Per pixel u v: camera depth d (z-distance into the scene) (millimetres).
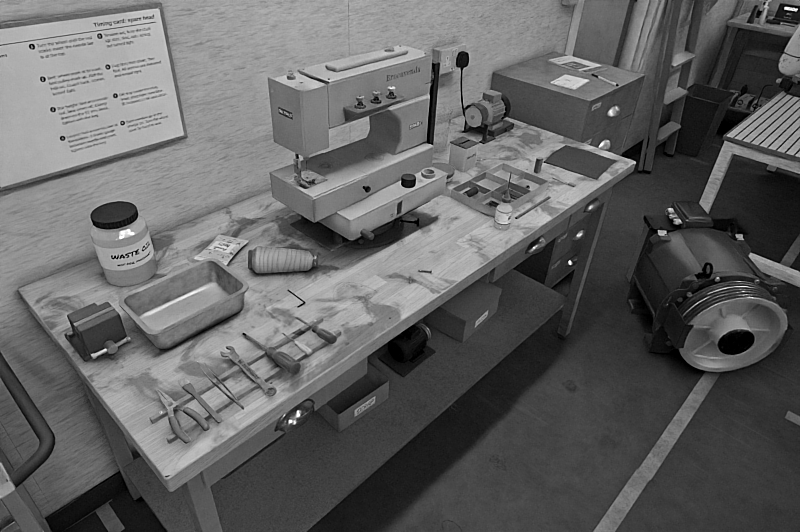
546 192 1774
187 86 1382
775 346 2221
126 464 1669
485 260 1456
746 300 2090
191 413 995
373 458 1720
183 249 1443
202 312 1152
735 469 1970
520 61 2443
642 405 2190
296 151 1238
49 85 1153
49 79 1148
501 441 2028
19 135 1152
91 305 1161
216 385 1057
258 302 1284
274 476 1657
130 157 1355
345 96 1239
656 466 1966
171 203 1491
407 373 2004
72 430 1574
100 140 1275
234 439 999
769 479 1943
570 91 2156
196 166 1497
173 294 1263
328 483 1645
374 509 1796
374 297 1315
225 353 1127
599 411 2158
